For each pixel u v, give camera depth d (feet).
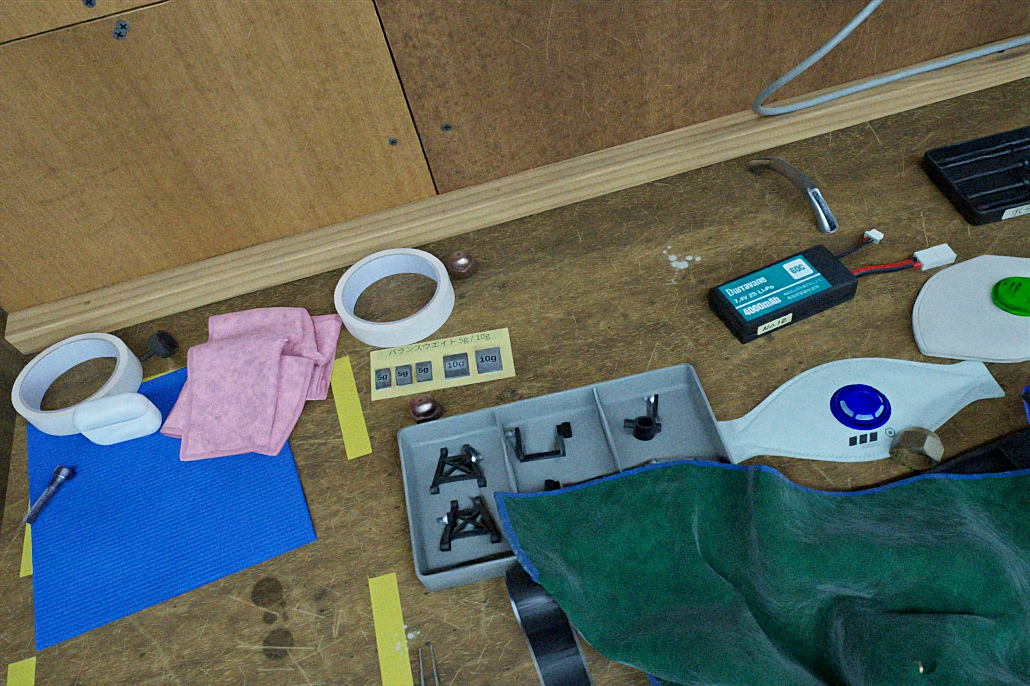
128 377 2.187
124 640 1.810
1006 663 1.396
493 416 1.962
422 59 2.062
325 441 2.055
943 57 2.474
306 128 2.136
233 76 1.973
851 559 1.504
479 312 2.242
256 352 2.121
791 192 2.351
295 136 2.147
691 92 2.359
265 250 2.375
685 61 2.268
